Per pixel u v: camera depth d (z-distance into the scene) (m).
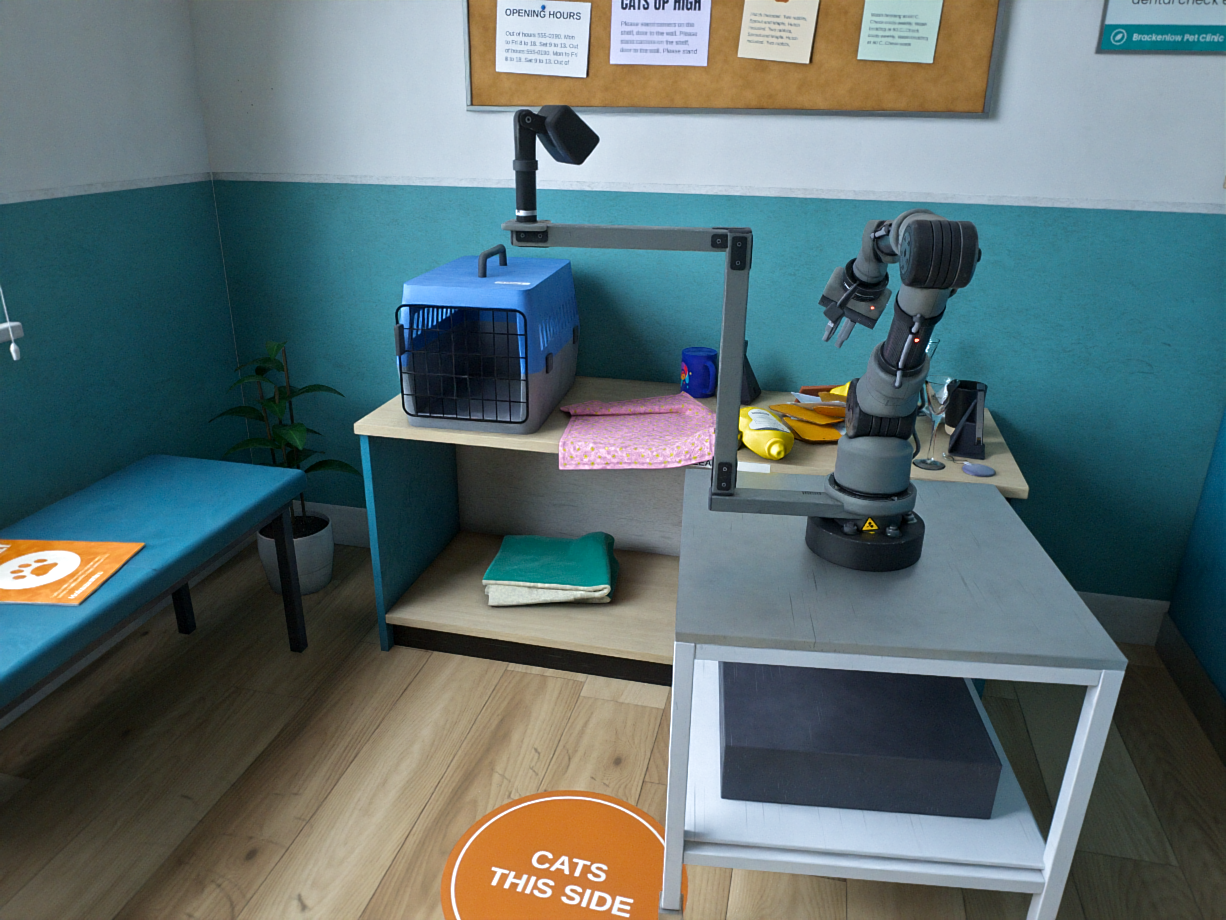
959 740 1.285
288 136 2.150
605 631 1.953
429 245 2.166
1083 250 1.835
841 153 1.878
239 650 2.040
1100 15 1.682
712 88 1.879
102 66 1.861
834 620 1.134
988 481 1.583
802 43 1.804
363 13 2.003
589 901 1.401
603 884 1.432
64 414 1.856
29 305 1.745
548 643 1.929
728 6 1.816
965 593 1.201
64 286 1.824
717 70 1.865
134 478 1.857
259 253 2.281
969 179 1.838
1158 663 2.029
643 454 1.698
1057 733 1.795
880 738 1.289
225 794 1.610
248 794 1.611
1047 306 1.890
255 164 2.196
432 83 2.024
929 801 1.272
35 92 1.708
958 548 1.326
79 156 1.828
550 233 1.177
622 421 1.853
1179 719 1.838
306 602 2.243
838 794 1.284
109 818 1.549
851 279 1.337
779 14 1.796
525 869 1.459
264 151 2.178
